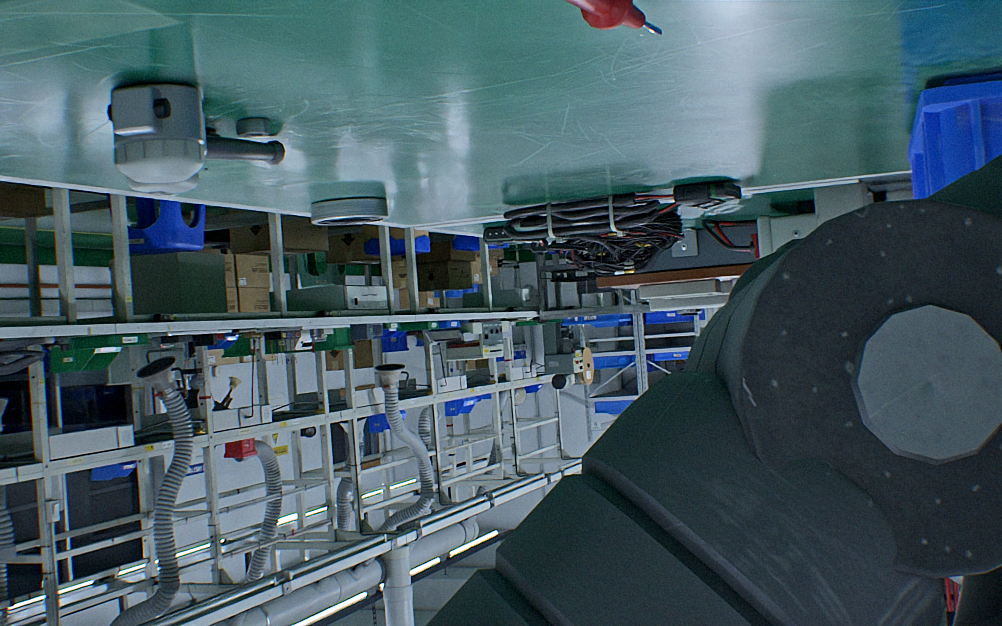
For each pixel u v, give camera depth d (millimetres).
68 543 9220
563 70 483
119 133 440
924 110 563
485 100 533
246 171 688
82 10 349
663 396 78
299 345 5862
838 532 70
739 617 69
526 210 982
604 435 81
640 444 76
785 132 691
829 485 71
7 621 4876
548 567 73
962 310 74
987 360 73
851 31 450
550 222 971
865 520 71
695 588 70
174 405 5126
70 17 355
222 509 5602
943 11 428
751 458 72
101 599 4803
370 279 9124
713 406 75
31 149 565
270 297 6107
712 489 72
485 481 8784
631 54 463
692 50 463
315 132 580
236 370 11236
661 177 864
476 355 7611
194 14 363
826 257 74
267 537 6326
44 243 8824
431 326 6863
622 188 916
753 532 70
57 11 348
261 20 376
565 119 596
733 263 1362
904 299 74
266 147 573
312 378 12481
